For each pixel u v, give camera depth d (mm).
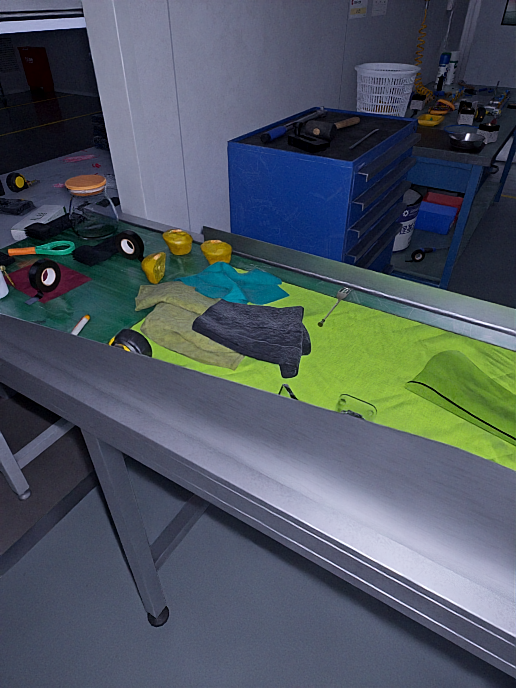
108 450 807
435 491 457
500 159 4588
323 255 1588
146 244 1174
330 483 543
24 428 1815
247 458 612
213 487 636
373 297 972
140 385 661
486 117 2501
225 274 943
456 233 2168
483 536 455
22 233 1426
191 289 950
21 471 1654
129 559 1054
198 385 581
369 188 1571
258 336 809
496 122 2315
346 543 536
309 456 537
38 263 948
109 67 1141
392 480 482
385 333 868
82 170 2004
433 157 2018
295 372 766
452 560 500
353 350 828
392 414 703
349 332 871
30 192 1788
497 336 862
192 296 918
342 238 1514
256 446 585
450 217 2716
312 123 1581
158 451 667
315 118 1817
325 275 1029
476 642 499
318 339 854
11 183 1748
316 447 521
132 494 920
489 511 433
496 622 469
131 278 1037
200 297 932
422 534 503
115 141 1262
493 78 4256
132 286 1009
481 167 1966
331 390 746
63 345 724
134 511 947
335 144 1554
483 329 880
